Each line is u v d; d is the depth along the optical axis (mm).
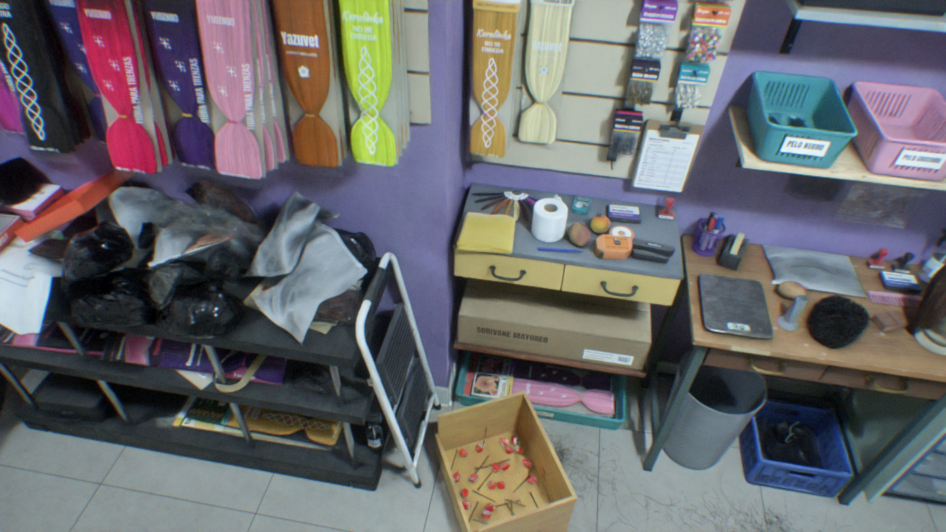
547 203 1867
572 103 1821
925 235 1937
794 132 1469
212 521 2143
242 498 2205
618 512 2200
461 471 2283
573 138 1900
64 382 2301
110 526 2122
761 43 1628
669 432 2290
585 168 1967
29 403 2284
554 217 1818
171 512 2162
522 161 1990
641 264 1821
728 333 1766
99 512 2156
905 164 1471
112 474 2260
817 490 2235
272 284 1872
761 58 1654
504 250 1824
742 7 1559
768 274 1950
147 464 2291
